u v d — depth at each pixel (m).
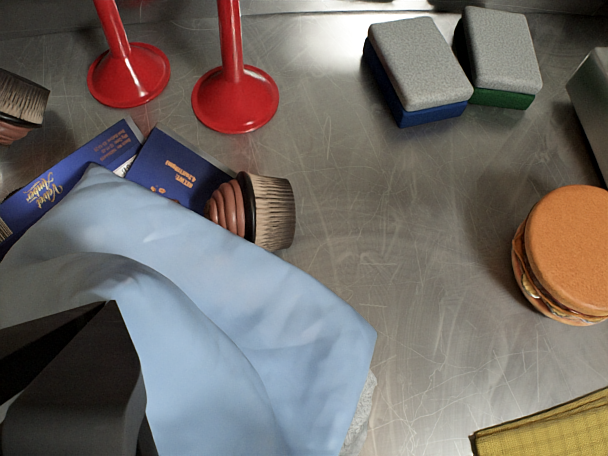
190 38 0.483
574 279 0.339
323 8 0.501
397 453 0.344
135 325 0.165
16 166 0.416
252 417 0.224
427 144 0.449
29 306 0.222
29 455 0.067
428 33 0.449
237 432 0.217
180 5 0.472
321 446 0.279
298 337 0.313
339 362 0.303
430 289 0.394
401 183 0.431
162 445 0.195
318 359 0.306
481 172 0.441
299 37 0.491
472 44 0.451
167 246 0.318
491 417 0.357
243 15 0.499
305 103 0.458
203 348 0.194
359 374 0.303
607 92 0.409
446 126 0.458
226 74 0.413
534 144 0.458
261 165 0.430
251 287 0.323
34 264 0.237
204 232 0.327
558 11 0.530
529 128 0.465
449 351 0.375
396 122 0.451
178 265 0.318
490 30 0.457
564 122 0.472
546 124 0.469
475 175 0.439
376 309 0.386
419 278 0.398
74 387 0.079
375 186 0.428
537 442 0.343
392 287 0.393
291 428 0.283
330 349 0.307
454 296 0.393
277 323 0.318
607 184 0.425
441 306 0.389
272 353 0.309
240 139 0.439
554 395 0.365
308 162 0.433
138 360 0.092
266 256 0.332
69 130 0.433
